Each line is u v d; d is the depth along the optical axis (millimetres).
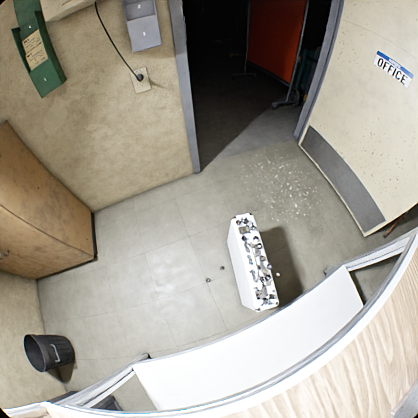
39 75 279
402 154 533
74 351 649
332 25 499
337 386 127
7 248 444
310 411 109
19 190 430
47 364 365
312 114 1111
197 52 3283
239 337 598
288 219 1102
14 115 342
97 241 1052
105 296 875
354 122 787
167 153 1029
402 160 546
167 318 832
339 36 500
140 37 380
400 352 114
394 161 604
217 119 1639
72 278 913
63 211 759
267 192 1206
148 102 697
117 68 491
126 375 441
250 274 603
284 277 926
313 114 1101
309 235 1041
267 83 2155
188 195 1209
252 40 1563
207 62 2724
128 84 576
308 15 2381
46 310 762
